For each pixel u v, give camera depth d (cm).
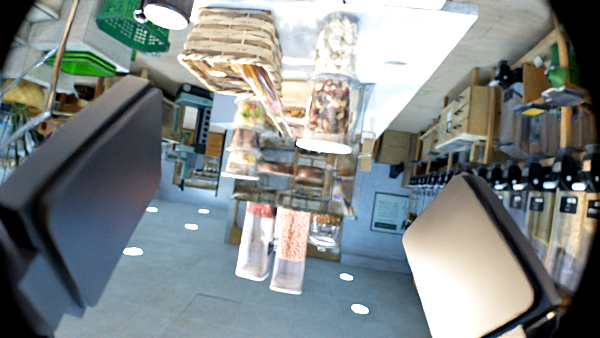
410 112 384.6
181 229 621.1
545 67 158.6
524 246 5.0
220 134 963.7
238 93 79.7
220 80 79.6
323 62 54.5
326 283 424.4
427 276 7.1
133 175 5.3
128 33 183.8
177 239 537.0
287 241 94.3
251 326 271.5
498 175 173.0
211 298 320.1
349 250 556.0
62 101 355.2
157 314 260.9
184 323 255.1
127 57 199.7
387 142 511.6
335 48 53.1
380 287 436.8
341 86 53.9
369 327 301.0
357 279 462.3
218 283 364.3
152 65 339.3
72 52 167.3
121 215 5.1
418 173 486.7
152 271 363.2
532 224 133.8
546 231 121.9
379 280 471.2
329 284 421.9
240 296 336.3
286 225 94.1
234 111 197.7
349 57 54.0
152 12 38.2
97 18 148.3
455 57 210.0
